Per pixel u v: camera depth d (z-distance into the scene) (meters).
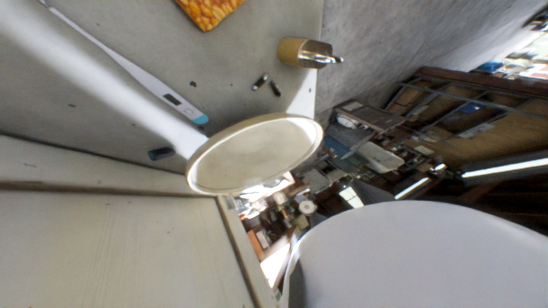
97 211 0.110
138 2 0.082
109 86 0.106
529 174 2.786
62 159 0.110
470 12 1.471
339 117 1.830
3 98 0.088
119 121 0.129
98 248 0.096
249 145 0.263
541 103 1.448
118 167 0.145
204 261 0.155
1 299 0.061
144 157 0.177
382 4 0.910
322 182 3.816
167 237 0.140
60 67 0.088
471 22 1.655
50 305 0.069
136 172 0.158
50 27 0.076
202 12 0.090
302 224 1.510
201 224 0.191
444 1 1.156
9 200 0.081
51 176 0.098
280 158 0.309
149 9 0.086
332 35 0.923
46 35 0.077
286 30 0.133
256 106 0.196
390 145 2.915
